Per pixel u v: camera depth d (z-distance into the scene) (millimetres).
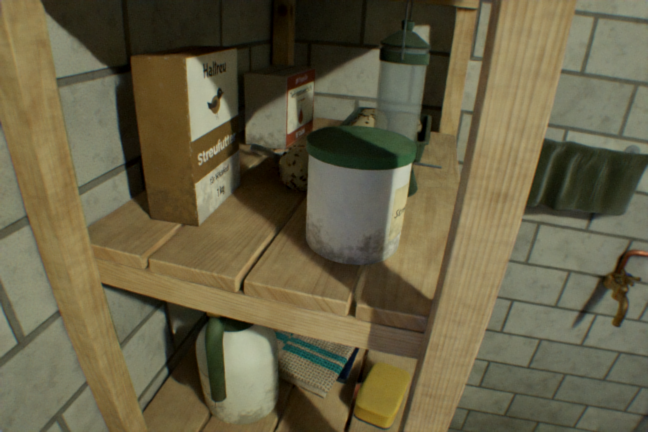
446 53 883
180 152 429
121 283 437
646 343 1065
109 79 460
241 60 790
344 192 382
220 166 504
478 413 1351
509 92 218
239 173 571
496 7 208
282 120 704
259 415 616
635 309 1029
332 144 384
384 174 374
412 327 360
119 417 508
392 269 416
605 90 823
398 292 382
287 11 862
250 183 590
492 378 1264
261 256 448
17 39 292
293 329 397
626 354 1098
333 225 402
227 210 511
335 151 369
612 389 1166
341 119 1016
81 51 409
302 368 717
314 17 919
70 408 473
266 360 576
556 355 1163
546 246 1021
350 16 899
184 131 417
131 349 592
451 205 560
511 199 245
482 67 242
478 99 242
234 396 577
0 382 370
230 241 447
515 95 218
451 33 860
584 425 1261
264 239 454
